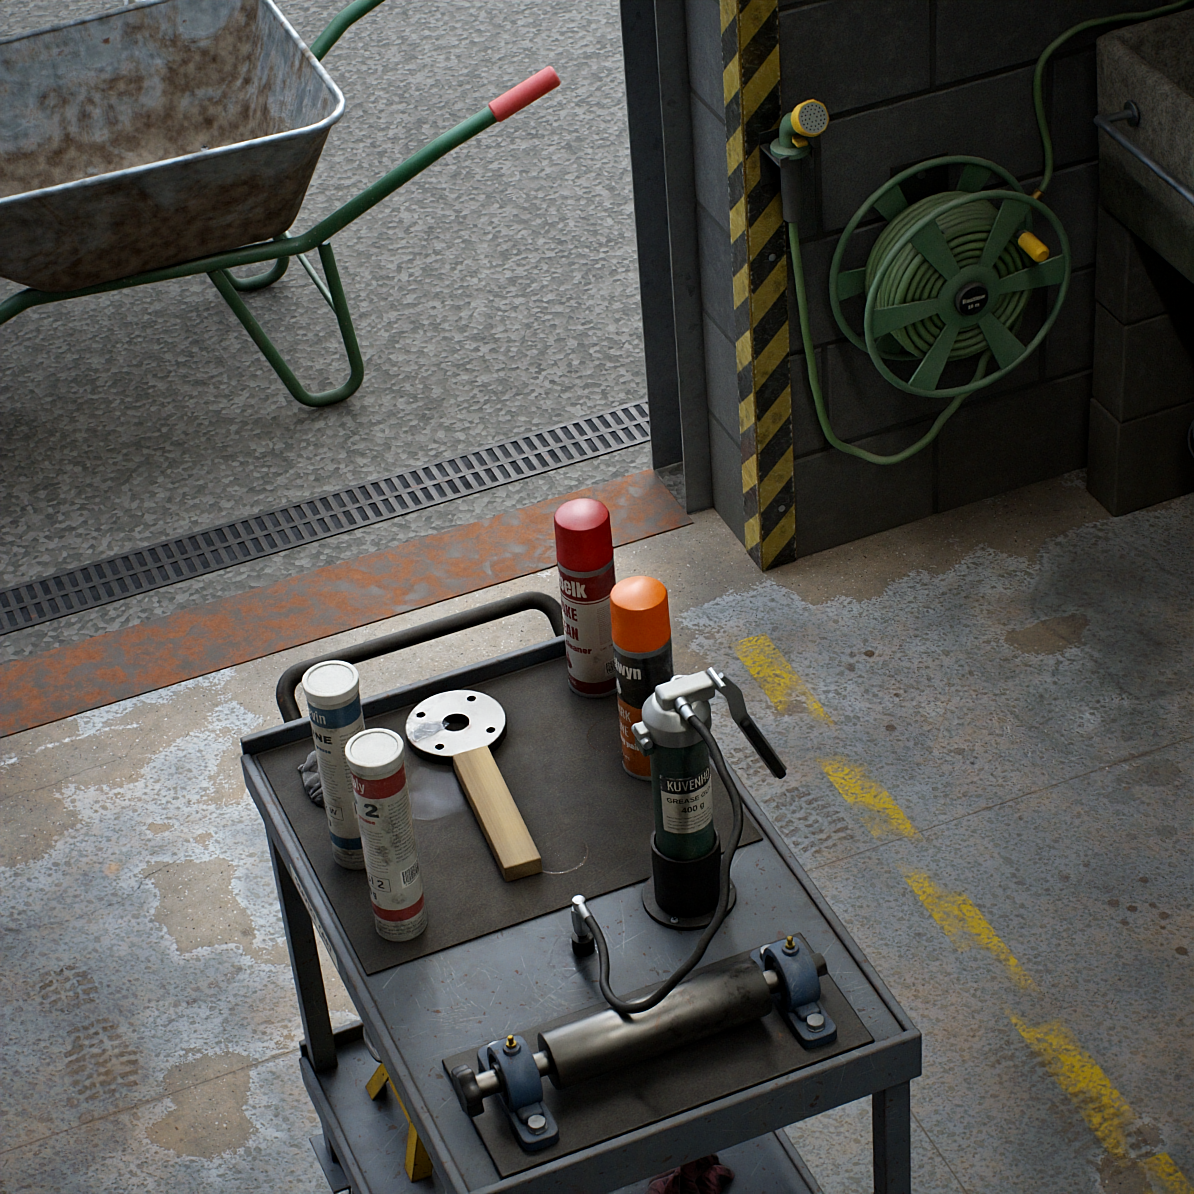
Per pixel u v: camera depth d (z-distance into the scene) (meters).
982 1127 3.840
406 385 5.331
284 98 5.180
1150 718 4.459
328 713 3.000
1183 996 4.000
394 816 2.941
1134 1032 3.954
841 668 4.603
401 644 3.393
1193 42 4.446
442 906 3.084
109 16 5.264
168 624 4.806
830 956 2.991
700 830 2.979
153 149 5.342
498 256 5.667
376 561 4.904
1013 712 4.492
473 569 4.868
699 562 4.846
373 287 5.607
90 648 4.769
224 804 4.447
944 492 4.882
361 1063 3.597
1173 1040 3.938
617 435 5.157
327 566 4.902
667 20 4.389
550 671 3.381
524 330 5.450
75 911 4.283
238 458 5.182
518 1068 2.799
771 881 3.084
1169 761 4.380
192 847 4.375
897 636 4.657
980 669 4.578
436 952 3.034
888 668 4.595
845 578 4.785
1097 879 4.191
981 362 4.601
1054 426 4.897
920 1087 3.902
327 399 5.276
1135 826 4.273
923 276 4.391
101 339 5.525
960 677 4.566
